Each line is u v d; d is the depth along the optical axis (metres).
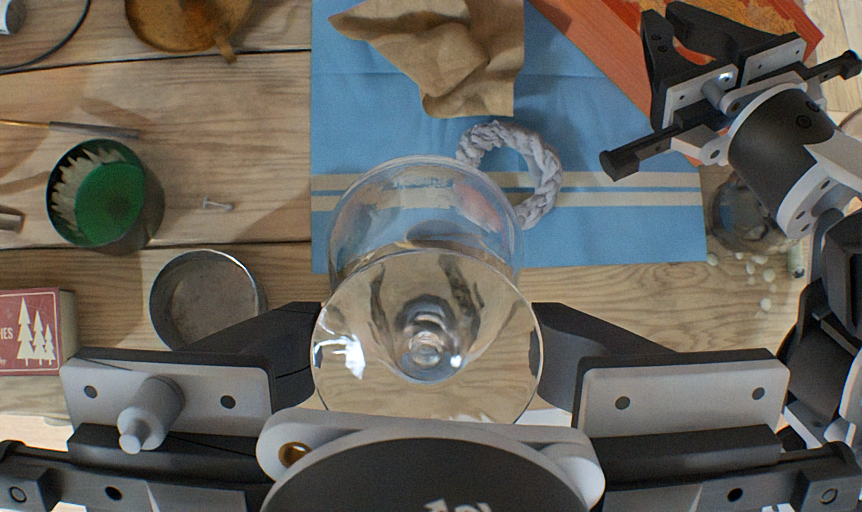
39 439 1.235
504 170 0.530
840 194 0.285
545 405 0.507
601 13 0.489
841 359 0.290
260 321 0.177
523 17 0.527
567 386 0.171
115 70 0.511
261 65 0.524
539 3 0.543
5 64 0.502
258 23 0.529
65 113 0.502
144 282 0.490
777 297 0.541
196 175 0.506
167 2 0.522
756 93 0.295
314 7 0.535
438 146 0.528
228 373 0.121
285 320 0.178
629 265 0.530
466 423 0.107
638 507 0.110
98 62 0.514
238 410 0.121
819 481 0.110
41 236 0.486
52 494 0.115
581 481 0.100
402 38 0.487
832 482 0.110
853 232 0.244
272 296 0.499
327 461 0.092
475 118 0.534
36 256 0.483
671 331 0.526
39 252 0.484
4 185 0.488
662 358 0.126
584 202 0.533
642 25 0.358
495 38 0.531
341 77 0.528
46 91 0.503
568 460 0.099
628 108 0.550
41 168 0.493
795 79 0.297
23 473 0.112
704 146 0.303
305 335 0.174
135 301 0.487
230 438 0.122
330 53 0.530
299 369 0.174
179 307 0.488
